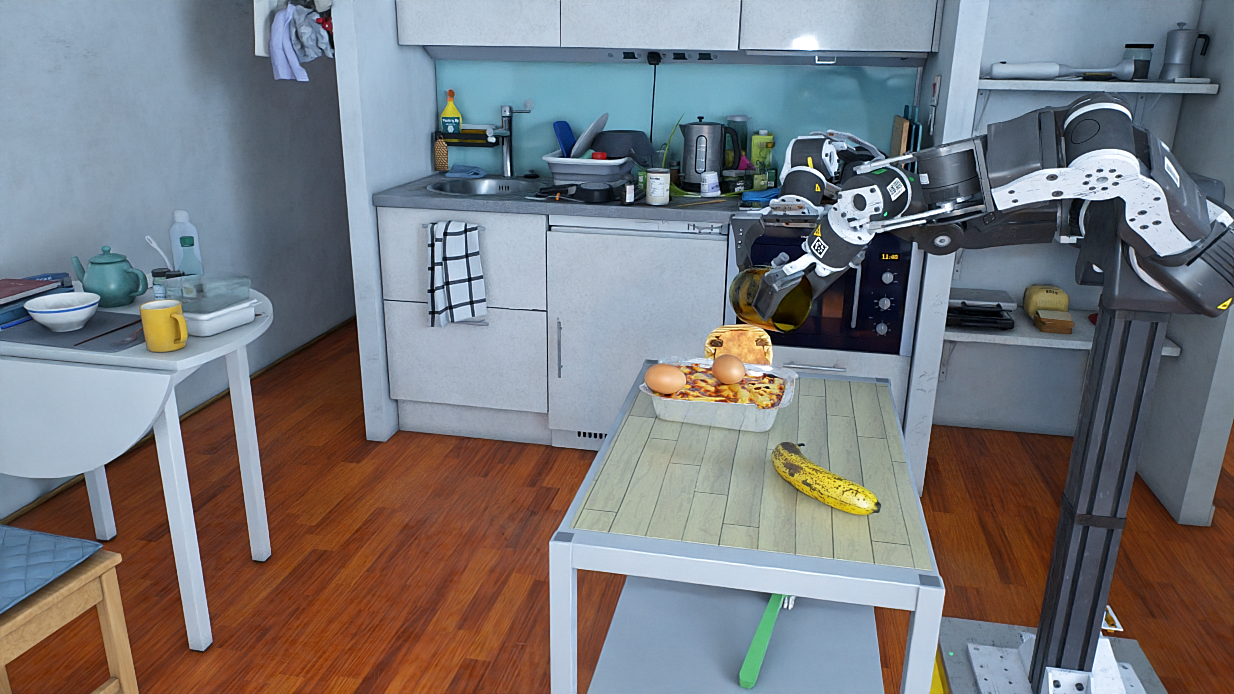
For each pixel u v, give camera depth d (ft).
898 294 9.046
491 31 9.883
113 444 6.222
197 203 11.170
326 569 8.014
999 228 4.047
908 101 10.225
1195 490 8.873
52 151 8.937
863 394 4.401
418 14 9.988
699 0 9.304
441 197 9.676
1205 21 9.259
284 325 13.323
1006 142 2.806
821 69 10.308
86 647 6.933
